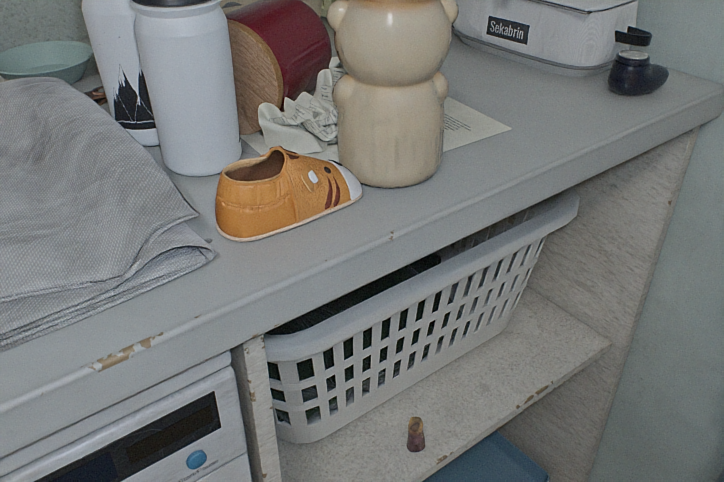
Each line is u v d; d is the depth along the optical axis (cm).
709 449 94.9
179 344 41.9
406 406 89.8
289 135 60.0
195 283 45.2
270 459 57.0
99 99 71.1
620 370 102.1
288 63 60.8
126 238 45.0
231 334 44.4
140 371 41.0
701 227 83.7
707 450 95.3
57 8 86.8
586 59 74.3
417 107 51.5
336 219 51.8
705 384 91.6
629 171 87.1
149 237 45.3
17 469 41.6
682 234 86.3
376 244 49.3
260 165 52.0
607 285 97.1
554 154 60.8
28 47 79.8
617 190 89.8
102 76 59.1
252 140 63.5
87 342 40.5
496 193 55.7
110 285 42.7
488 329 97.4
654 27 79.5
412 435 81.8
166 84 52.1
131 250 44.1
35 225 48.1
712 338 88.1
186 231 47.2
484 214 56.1
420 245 52.6
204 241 47.0
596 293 99.4
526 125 66.0
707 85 74.5
